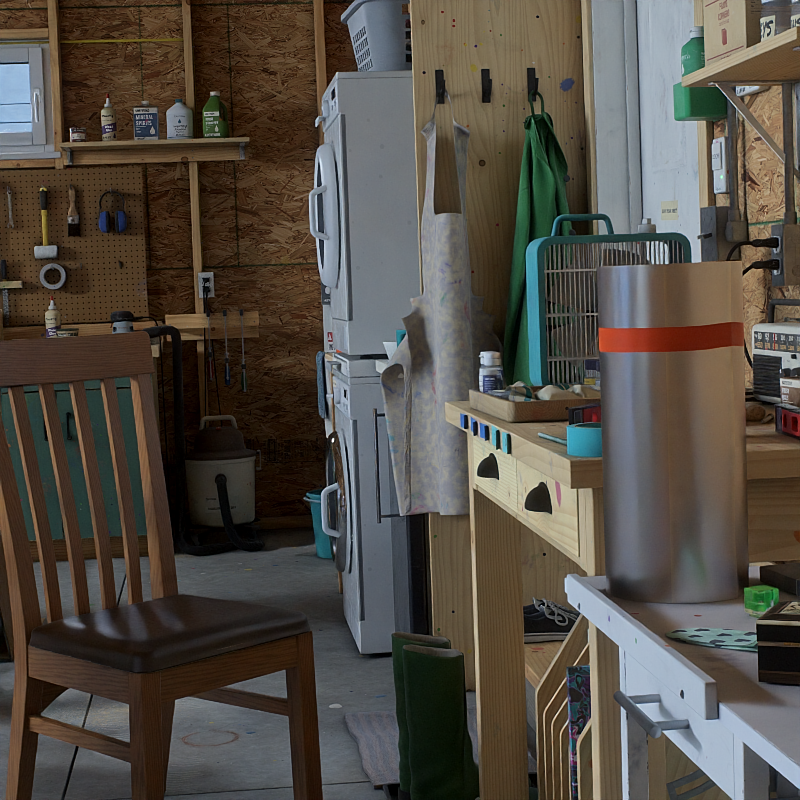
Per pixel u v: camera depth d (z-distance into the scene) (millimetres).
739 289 1694
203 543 7145
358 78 4709
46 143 7310
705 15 2776
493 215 4318
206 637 3047
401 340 4387
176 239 7489
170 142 7102
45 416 3349
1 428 3231
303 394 7607
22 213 7238
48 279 7271
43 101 7291
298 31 7491
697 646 1484
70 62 7378
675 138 3889
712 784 1847
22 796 3280
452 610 4377
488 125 4300
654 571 1684
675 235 2914
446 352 4160
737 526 1697
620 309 1685
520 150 4315
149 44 7415
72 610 5731
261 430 7595
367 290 4752
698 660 1430
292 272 7563
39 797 3597
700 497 1671
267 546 6998
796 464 2013
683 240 2916
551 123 4231
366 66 5000
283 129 7514
